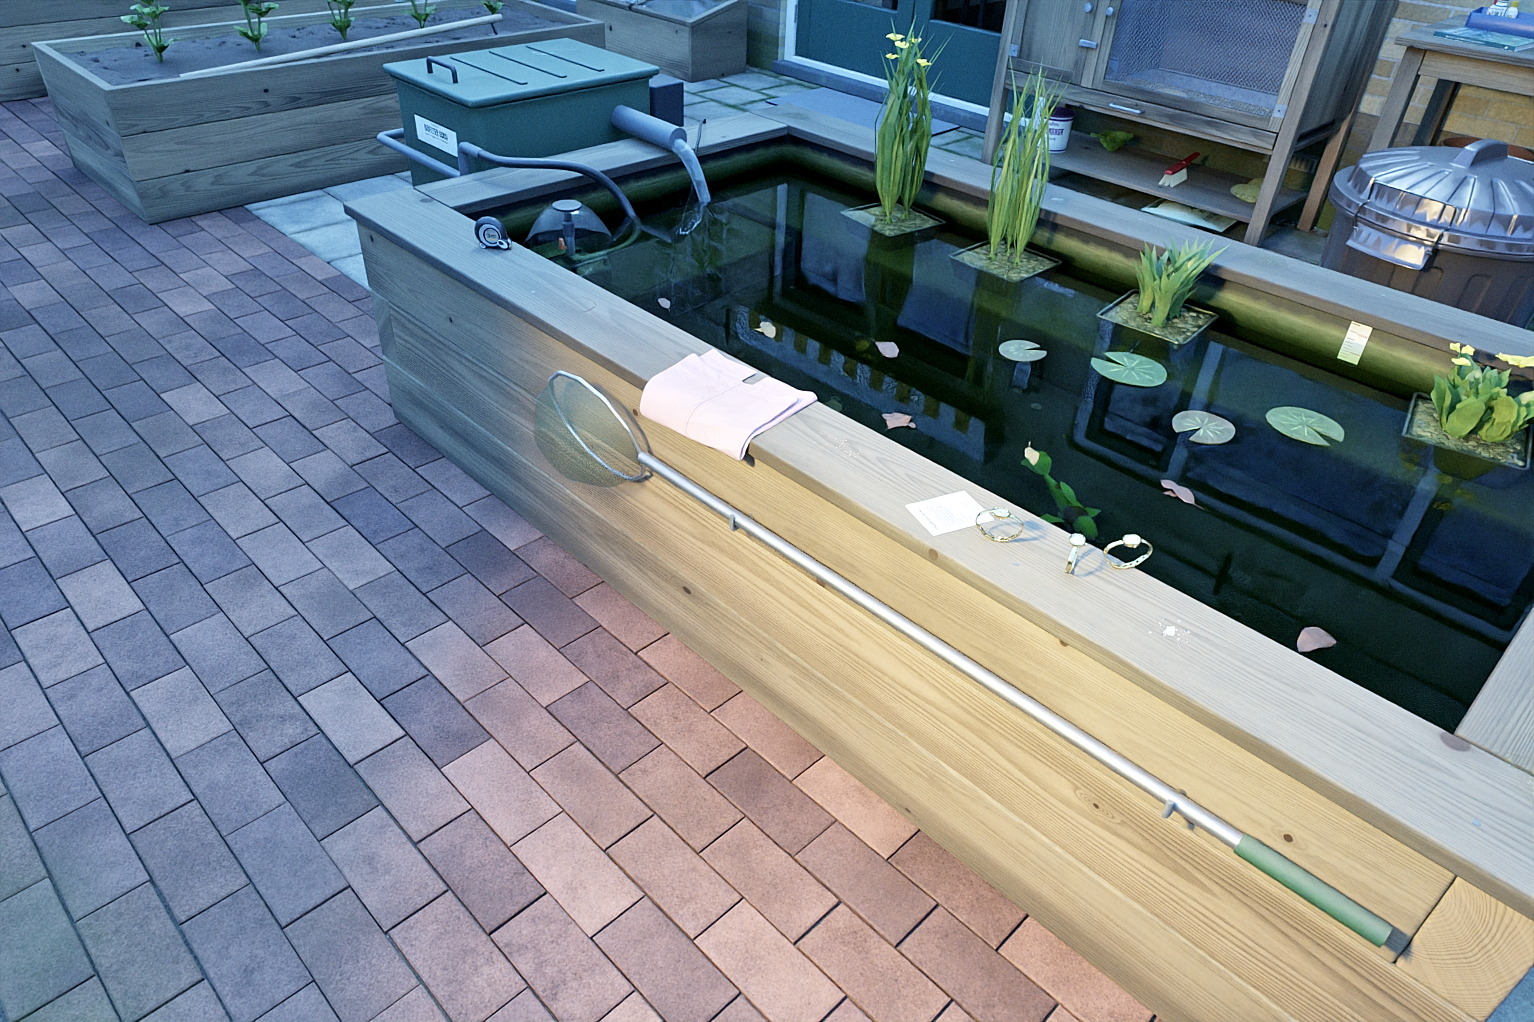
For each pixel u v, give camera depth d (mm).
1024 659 1346
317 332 2992
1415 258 2194
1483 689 1194
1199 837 1257
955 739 1512
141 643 1943
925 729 1554
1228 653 1223
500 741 1787
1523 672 1218
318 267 3362
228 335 2955
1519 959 1019
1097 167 4117
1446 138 3391
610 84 2712
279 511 2291
